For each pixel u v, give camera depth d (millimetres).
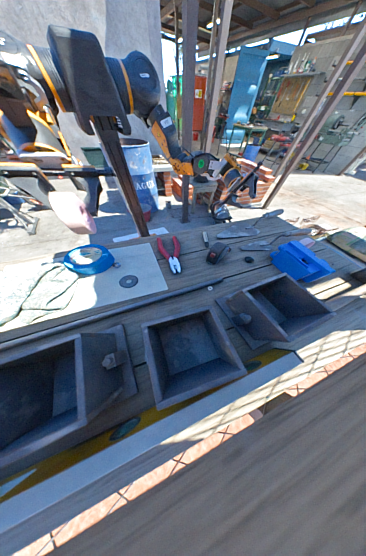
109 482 165
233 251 433
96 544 87
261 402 215
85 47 286
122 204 2196
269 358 223
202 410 169
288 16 3484
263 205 2293
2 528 118
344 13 2908
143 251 412
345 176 3731
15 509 124
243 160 2270
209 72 3468
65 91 323
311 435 103
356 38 1612
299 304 250
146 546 78
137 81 351
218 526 75
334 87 3307
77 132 2384
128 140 1595
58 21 1601
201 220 2010
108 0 1591
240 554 64
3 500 128
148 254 406
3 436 141
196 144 5526
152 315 294
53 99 341
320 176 3625
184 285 345
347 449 87
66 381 214
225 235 471
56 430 124
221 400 176
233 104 4880
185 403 180
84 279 341
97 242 1607
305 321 218
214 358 243
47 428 143
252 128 3188
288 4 3406
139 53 332
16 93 135
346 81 1151
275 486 83
